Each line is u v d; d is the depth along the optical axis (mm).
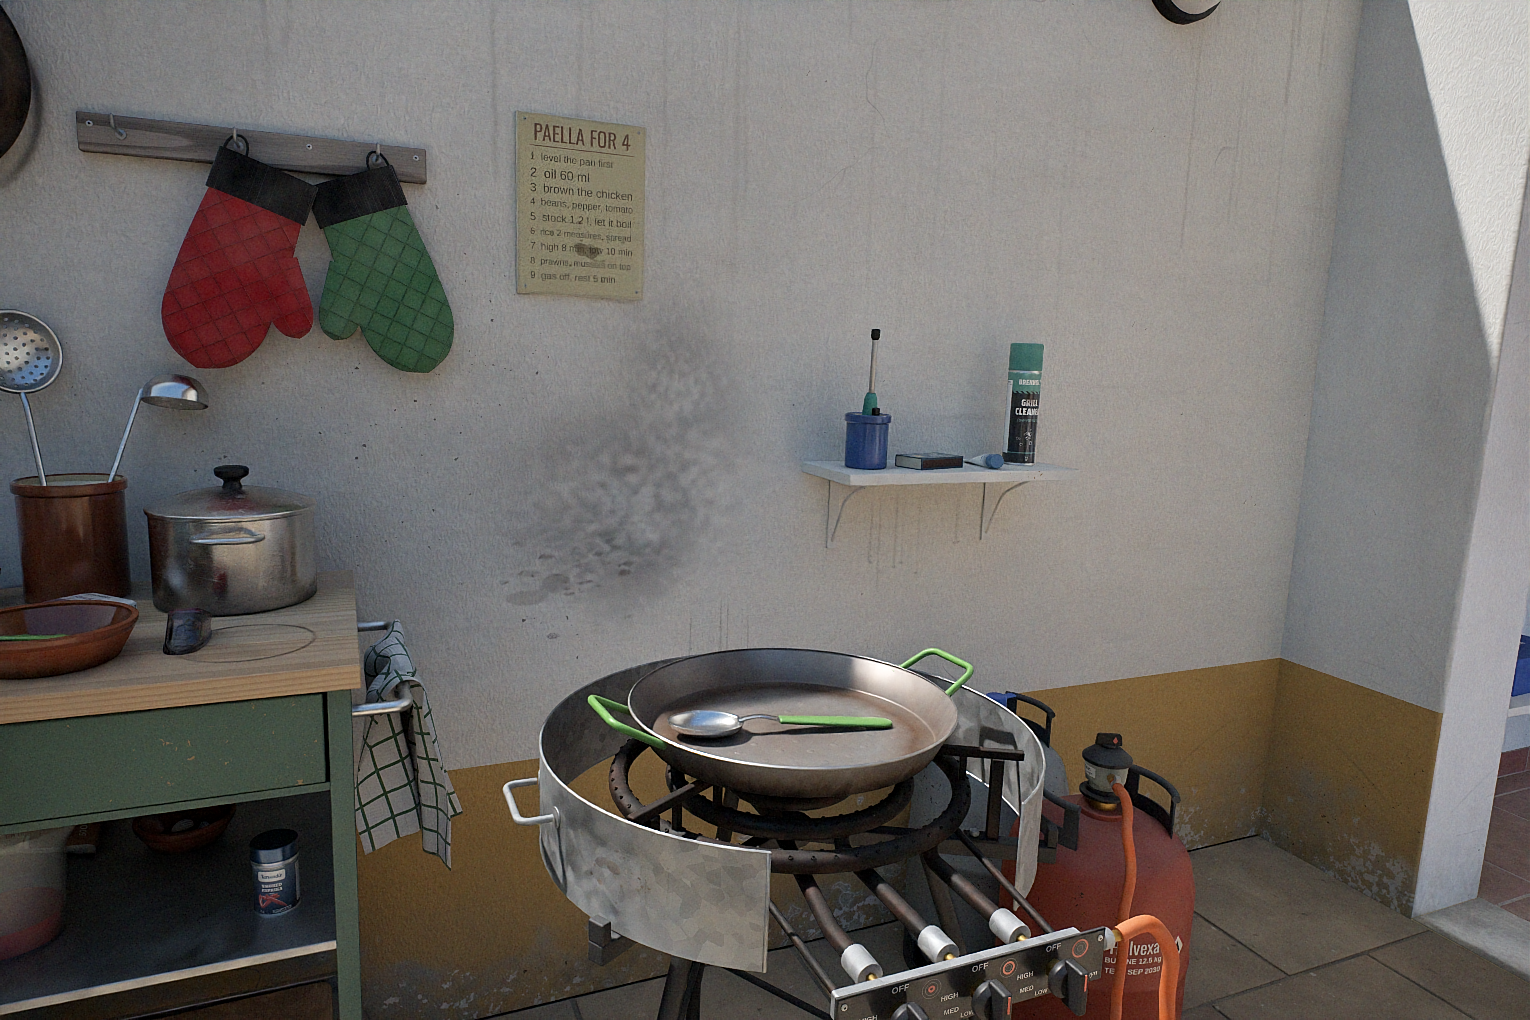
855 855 948
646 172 1618
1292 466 2362
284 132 1399
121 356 1364
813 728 1145
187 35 1335
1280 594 2420
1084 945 852
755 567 1819
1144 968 1459
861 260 1804
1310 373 2335
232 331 1364
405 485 1544
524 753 1696
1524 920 2181
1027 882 1008
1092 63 1939
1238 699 2421
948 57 1808
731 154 1671
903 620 1974
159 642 1111
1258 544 2359
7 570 1351
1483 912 2207
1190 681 2341
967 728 1297
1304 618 2393
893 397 1879
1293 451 2355
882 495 1905
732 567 1800
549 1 1514
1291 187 2211
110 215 1333
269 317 1385
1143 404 2138
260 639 1135
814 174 1739
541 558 1652
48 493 1201
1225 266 2170
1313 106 2198
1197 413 2208
